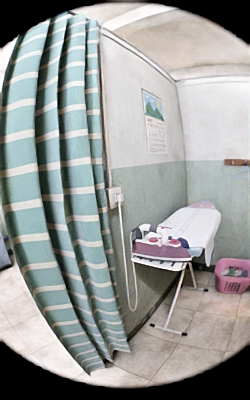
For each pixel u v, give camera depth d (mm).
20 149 375
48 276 449
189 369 609
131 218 944
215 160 1532
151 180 1110
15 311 1180
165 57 2541
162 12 1021
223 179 1521
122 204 876
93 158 615
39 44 320
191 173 1704
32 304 1354
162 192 1251
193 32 1574
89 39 504
